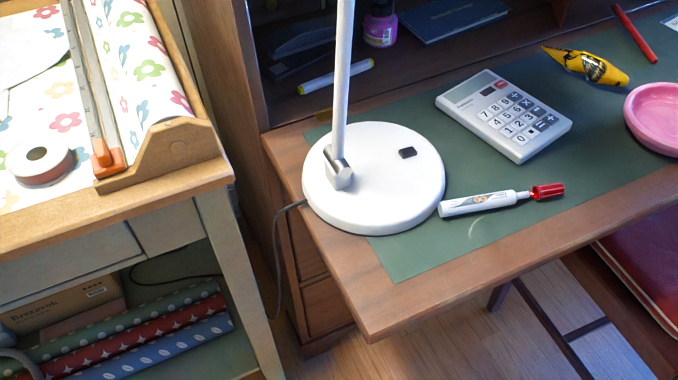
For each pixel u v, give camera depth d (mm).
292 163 634
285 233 850
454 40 789
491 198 567
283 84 733
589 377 1006
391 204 562
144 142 564
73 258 617
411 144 619
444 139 653
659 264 818
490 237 556
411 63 755
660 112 660
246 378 1216
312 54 764
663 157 623
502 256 541
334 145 538
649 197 585
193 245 1231
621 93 700
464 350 1244
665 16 813
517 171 615
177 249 1219
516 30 801
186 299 1098
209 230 675
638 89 657
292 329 1211
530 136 624
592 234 557
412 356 1238
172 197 589
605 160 623
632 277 813
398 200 565
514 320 1290
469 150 639
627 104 640
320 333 1181
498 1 835
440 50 774
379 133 632
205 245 1230
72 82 716
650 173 608
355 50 780
